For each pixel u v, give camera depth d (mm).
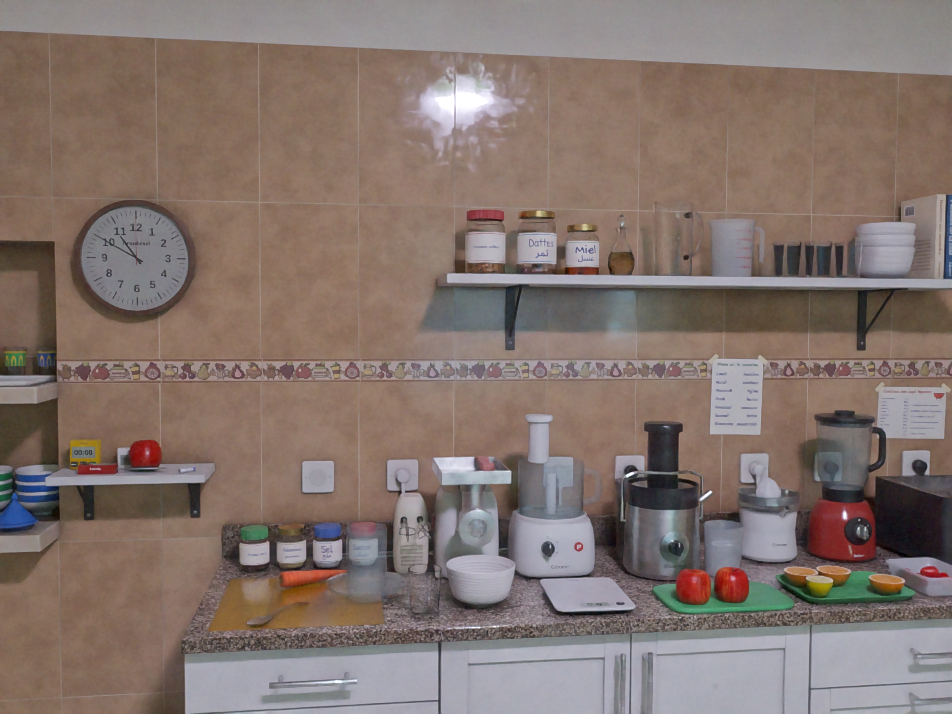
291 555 2196
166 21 2256
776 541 2276
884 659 1974
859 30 2517
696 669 1921
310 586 2070
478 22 2366
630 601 1918
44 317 2411
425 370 2392
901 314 2578
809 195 2520
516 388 2430
